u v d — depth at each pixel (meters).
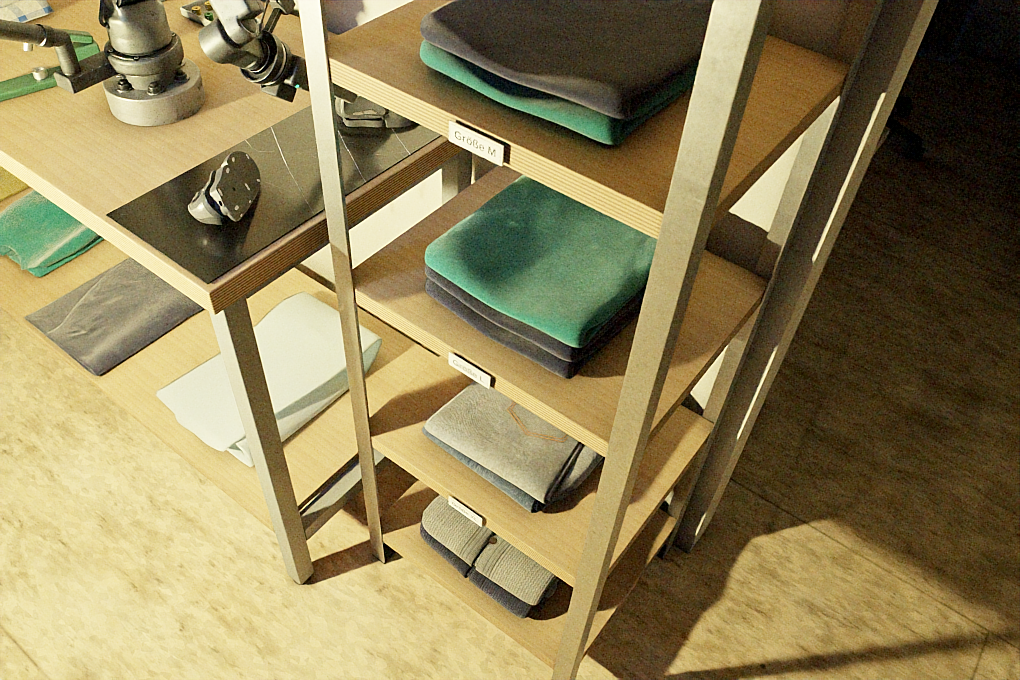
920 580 1.784
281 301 1.922
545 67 0.818
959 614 1.733
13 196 2.194
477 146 0.830
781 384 2.160
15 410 1.952
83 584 1.662
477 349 1.091
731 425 1.477
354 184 1.189
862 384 2.177
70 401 1.981
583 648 1.432
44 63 1.380
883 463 2.000
